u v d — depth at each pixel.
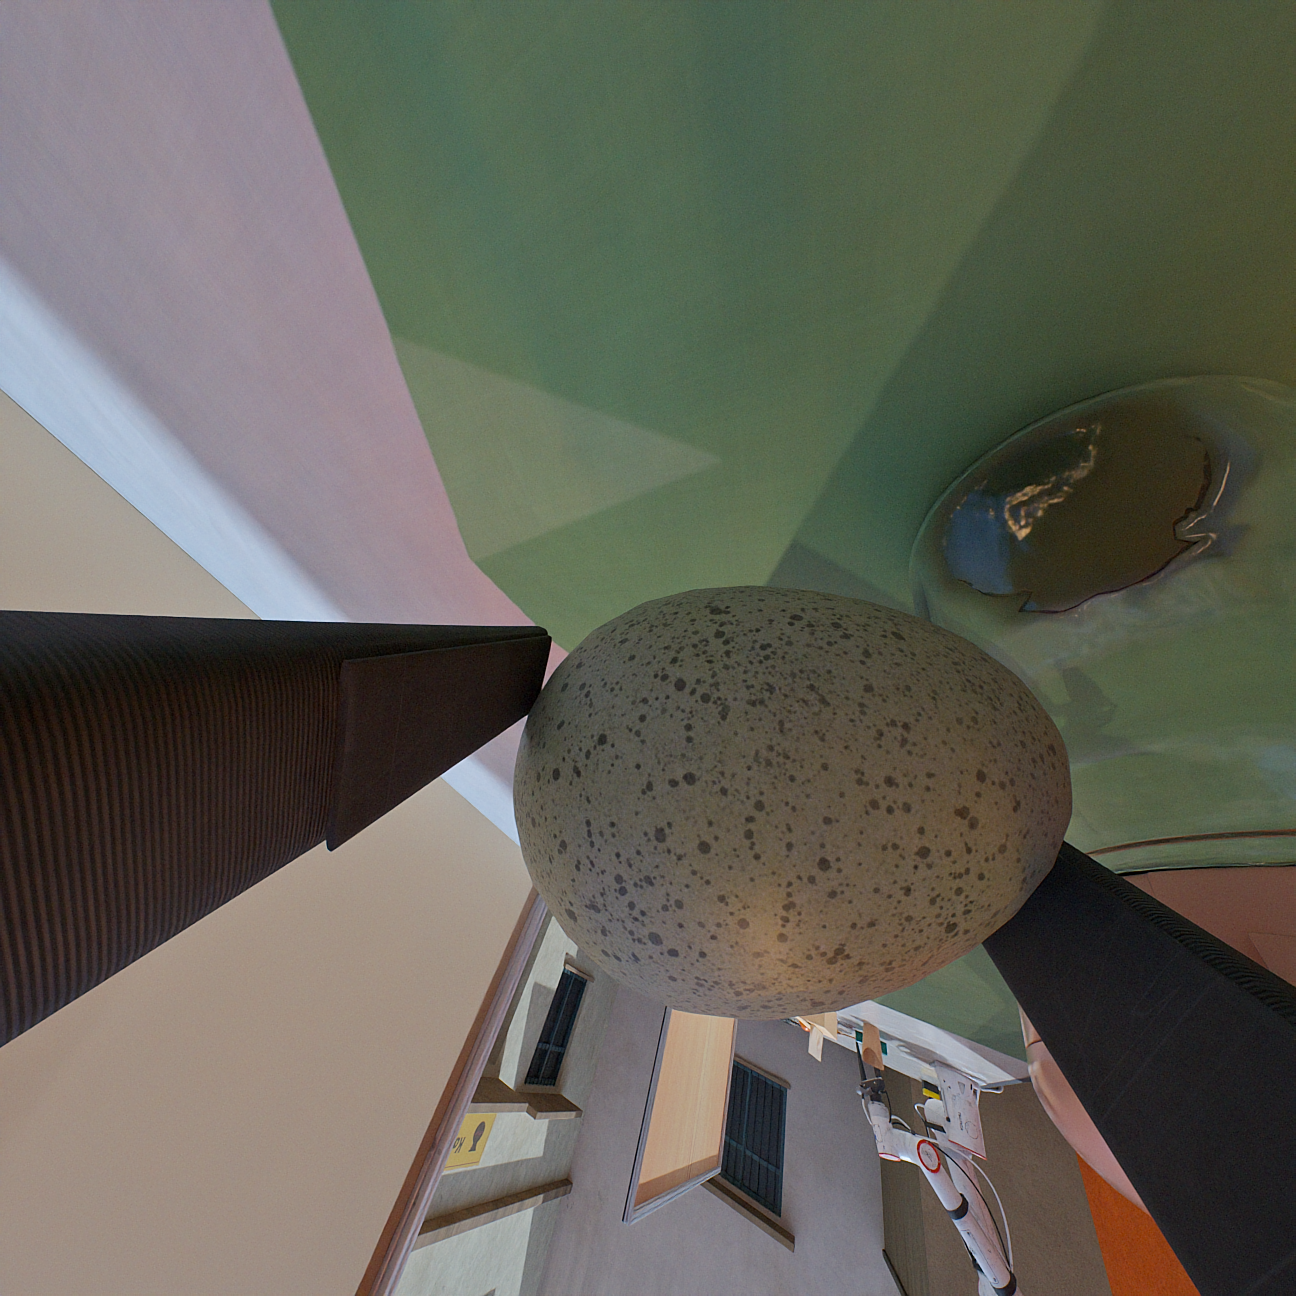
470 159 0.120
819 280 0.110
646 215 0.114
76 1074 0.373
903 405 0.122
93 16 0.131
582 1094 6.252
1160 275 0.090
